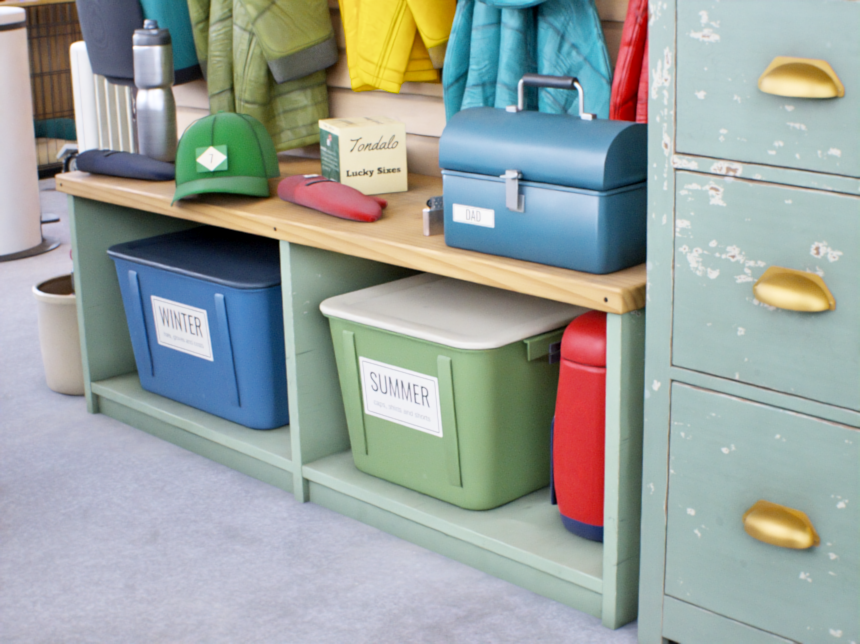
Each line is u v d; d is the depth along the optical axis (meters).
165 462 2.489
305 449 2.282
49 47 5.879
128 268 2.566
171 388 2.588
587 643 1.835
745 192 1.545
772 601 1.642
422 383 2.071
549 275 1.789
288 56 2.499
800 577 1.605
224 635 1.881
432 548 2.115
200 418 2.507
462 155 1.884
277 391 2.420
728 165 1.555
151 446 2.566
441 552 2.102
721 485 1.660
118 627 1.906
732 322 1.598
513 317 2.108
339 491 2.228
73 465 2.484
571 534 2.004
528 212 1.827
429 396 2.069
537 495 2.141
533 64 2.187
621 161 1.752
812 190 1.485
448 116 2.258
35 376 2.979
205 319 2.436
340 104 2.616
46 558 2.119
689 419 1.673
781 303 1.511
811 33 1.439
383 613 1.933
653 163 1.628
